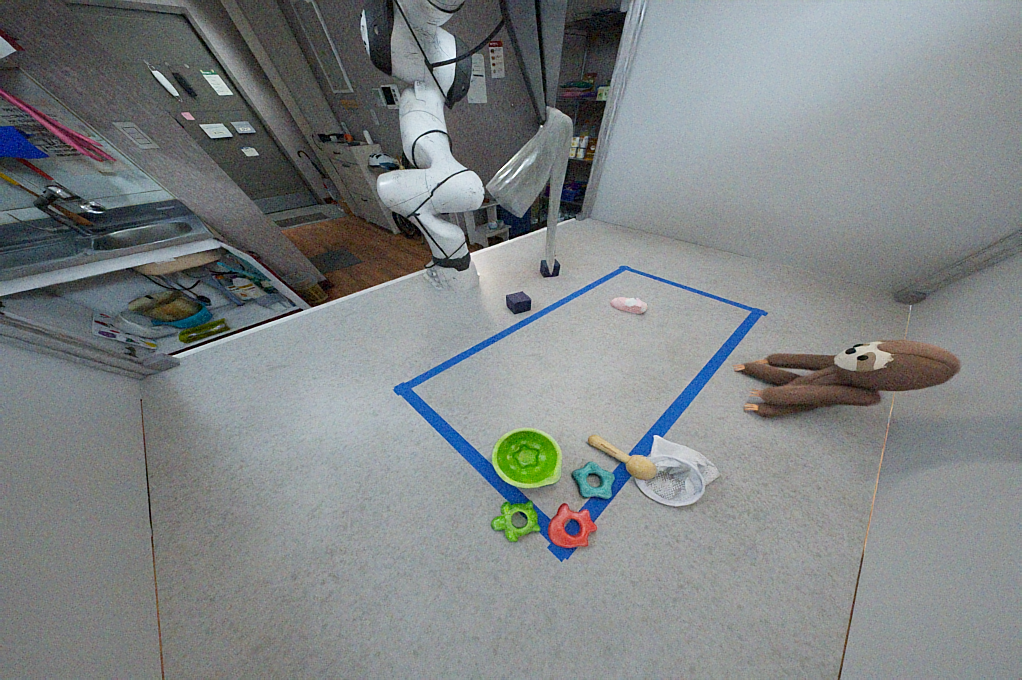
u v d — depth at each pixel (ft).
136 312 5.248
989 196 1.948
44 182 3.808
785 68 2.136
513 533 1.163
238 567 1.140
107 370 1.768
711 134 2.685
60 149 3.718
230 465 1.460
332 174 10.201
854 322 2.282
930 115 1.882
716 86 2.441
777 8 1.979
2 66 3.128
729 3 2.097
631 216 3.825
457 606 1.043
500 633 0.989
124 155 4.076
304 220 11.873
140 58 8.177
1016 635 0.728
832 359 1.529
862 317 2.330
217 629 1.007
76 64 3.407
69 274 3.661
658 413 1.660
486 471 1.417
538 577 1.103
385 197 1.862
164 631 1.005
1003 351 1.424
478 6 5.542
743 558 1.139
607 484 1.293
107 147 3.937
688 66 2.468
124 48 7.922
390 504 1.309
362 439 1.561
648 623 1.003
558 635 0.984
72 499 1.121
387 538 1.208
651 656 0.944
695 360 1.984
